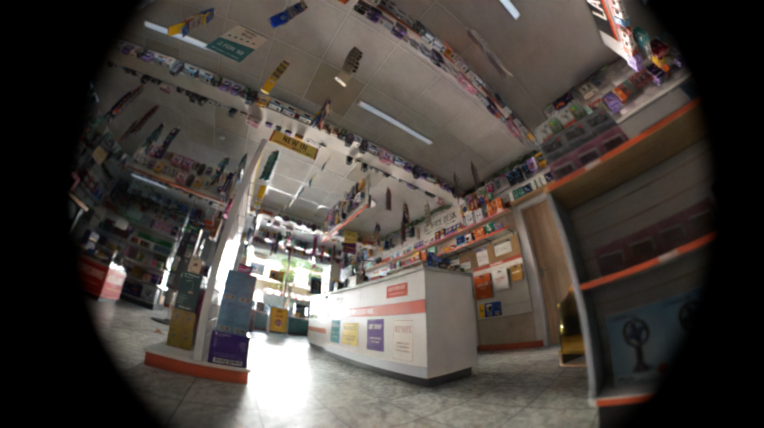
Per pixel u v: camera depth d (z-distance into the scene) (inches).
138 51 51.61
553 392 29.14
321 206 188.89
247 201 72.19
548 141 33.78
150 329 50.52
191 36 60.76
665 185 20.44
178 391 20.35
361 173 150.77
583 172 25.32
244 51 57.67
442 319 59.98
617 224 26.44
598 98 70.54
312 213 199.95
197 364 30.80
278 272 257.49
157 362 25.33
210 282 40.65
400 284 71.02
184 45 63.10
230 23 61.27
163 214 183.90
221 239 46.46
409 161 140.03
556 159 31.74
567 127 31.10
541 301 95.08
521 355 75.36
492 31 69.60
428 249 172.35
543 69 80.22
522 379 42.83
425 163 141.73
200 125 104.95
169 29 38.14
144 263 107.31
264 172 111.28
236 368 35.35
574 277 22.91
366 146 116.81
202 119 101.42
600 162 23.32
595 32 58.75
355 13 66.08
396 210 193.74
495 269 124.88
